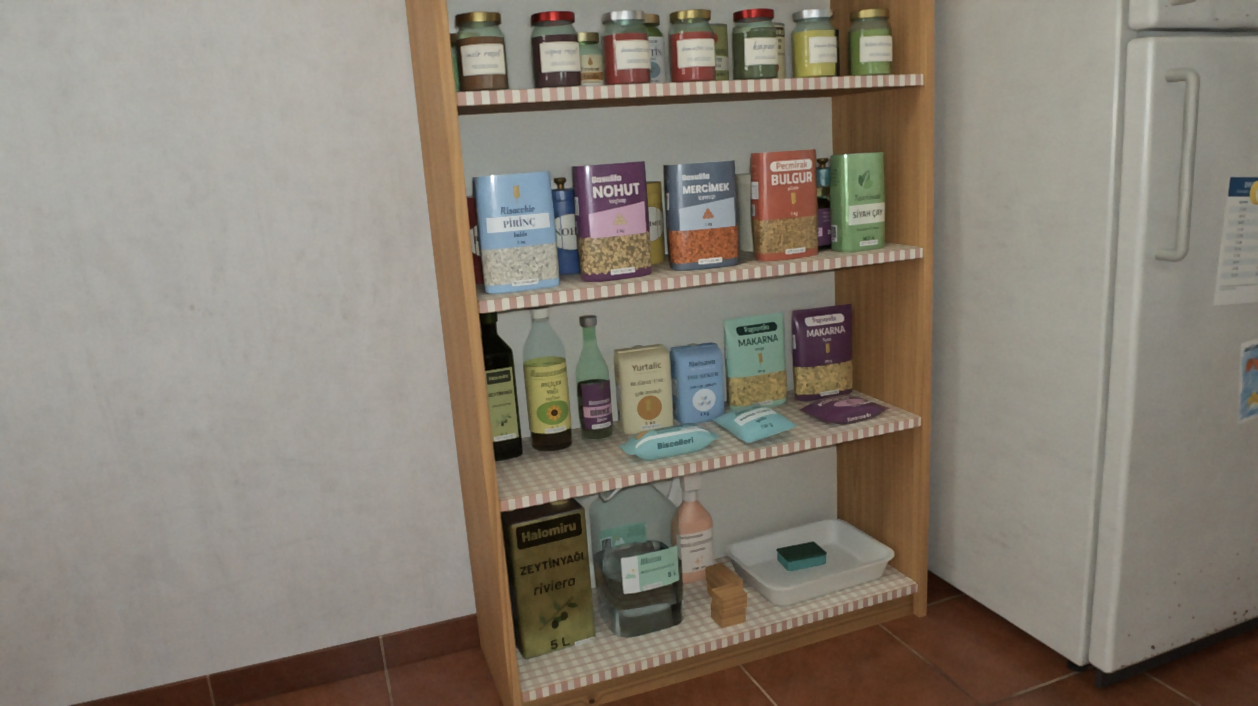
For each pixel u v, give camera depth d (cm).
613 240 148.1
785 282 192.4
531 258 144.0
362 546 172.7
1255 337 146.8
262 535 165.4
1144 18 126.3
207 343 155.4
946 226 173.9
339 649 174.1
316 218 157.8
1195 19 128.0
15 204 140.6
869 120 176.3
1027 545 164.9
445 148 134.0
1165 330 138.3
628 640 169.0
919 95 161.0
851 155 161.5
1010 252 158.7
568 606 165.6
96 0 139.1
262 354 159.1
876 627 181.9
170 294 151.7
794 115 185.2
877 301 182.7
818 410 174.8
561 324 176.0
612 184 146.4
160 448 155.9
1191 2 123.2
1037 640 172.7
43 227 142.7
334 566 171.5
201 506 160.4
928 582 198.4
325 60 153.2
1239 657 161.5
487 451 143.0
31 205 141.5
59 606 154.8
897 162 169.9
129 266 148.5
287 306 159.0
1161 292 136.3
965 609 186.1
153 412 154.4
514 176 140.6
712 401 178.9
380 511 172.6
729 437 169.5
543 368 163.7
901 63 164.4
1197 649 163.1
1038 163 149.5
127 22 141.3
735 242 156.9
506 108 148.0
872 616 182.0
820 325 186.5
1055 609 160.1
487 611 165.3
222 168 150.7
